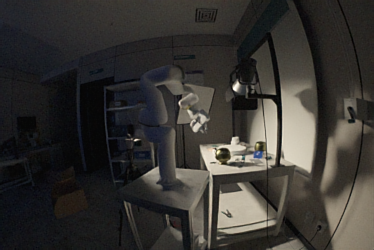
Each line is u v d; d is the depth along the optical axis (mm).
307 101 748
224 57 2296
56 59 2008
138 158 2163
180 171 865
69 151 3369
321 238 521
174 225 1237
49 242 655
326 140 645
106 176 2548
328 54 500
